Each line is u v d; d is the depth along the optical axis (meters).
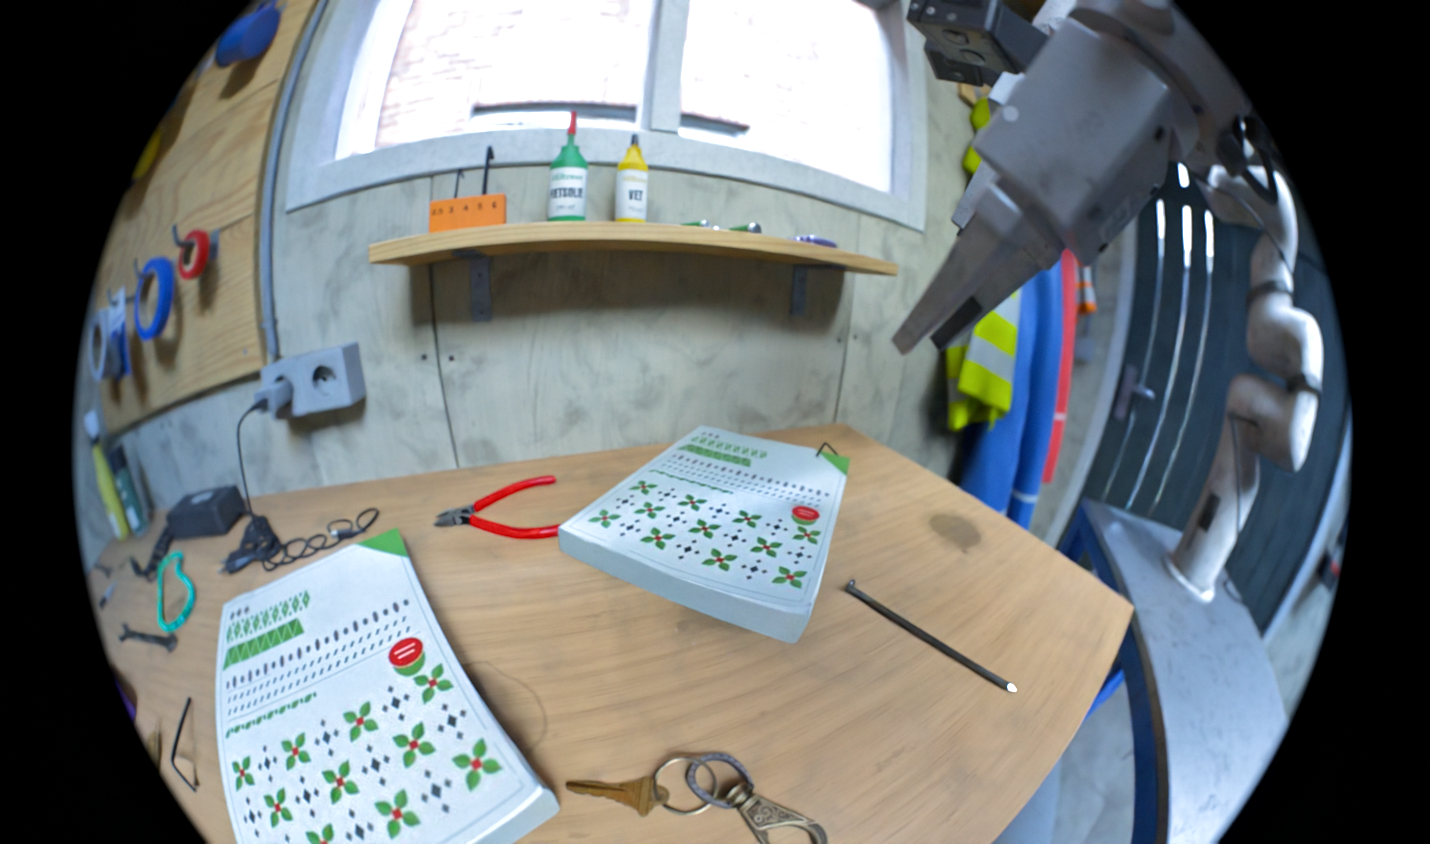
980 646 0.220
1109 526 0.379
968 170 0.553
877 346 0.634
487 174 0.282
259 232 0.185
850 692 0.199
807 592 0.239
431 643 0.175
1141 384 0.760
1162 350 0.654
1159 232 0.530
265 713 0.076
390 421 0.373
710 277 0.472
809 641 0.240
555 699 0.185
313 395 0.279
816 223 0.494
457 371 0.391
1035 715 0.154
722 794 0.142
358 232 0.269
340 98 0.178
